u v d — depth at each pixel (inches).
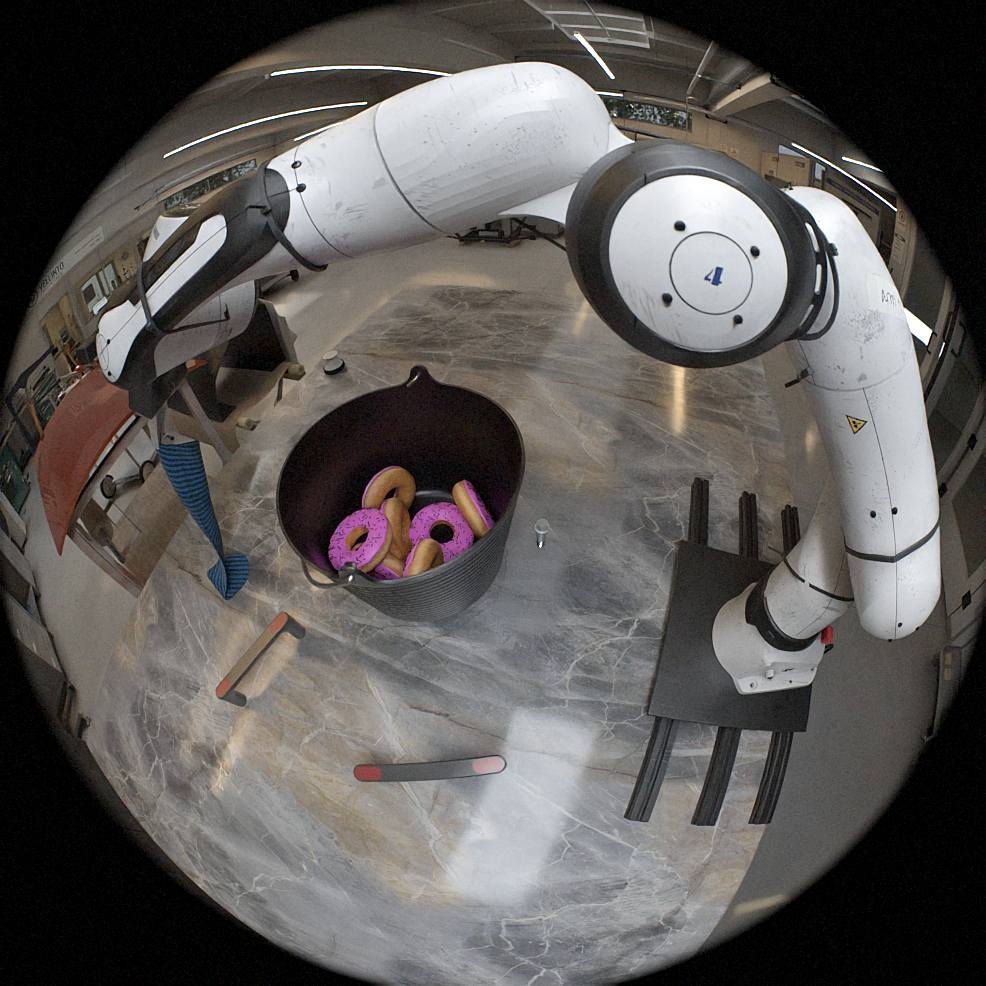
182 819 12.75
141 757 15.06
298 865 12.87
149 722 17.28
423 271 149.09
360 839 14.78
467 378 38.01
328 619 23.65
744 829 12.90
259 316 60.04
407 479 26.22
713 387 36.28
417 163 5.40
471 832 15.40
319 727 19.17
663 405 34.53
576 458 30.92
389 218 6.63
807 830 27.81
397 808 16.27
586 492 28.86
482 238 168.66
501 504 24.80
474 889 12.91
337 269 167.25
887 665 42.06
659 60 130.53
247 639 22.56
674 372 37.81
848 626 49.99
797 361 7.34
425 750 18.56
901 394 5.11
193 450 19.32
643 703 19.45
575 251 4.92
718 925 19.89
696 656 19.46
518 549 26.32
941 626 40.53
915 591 5.92
